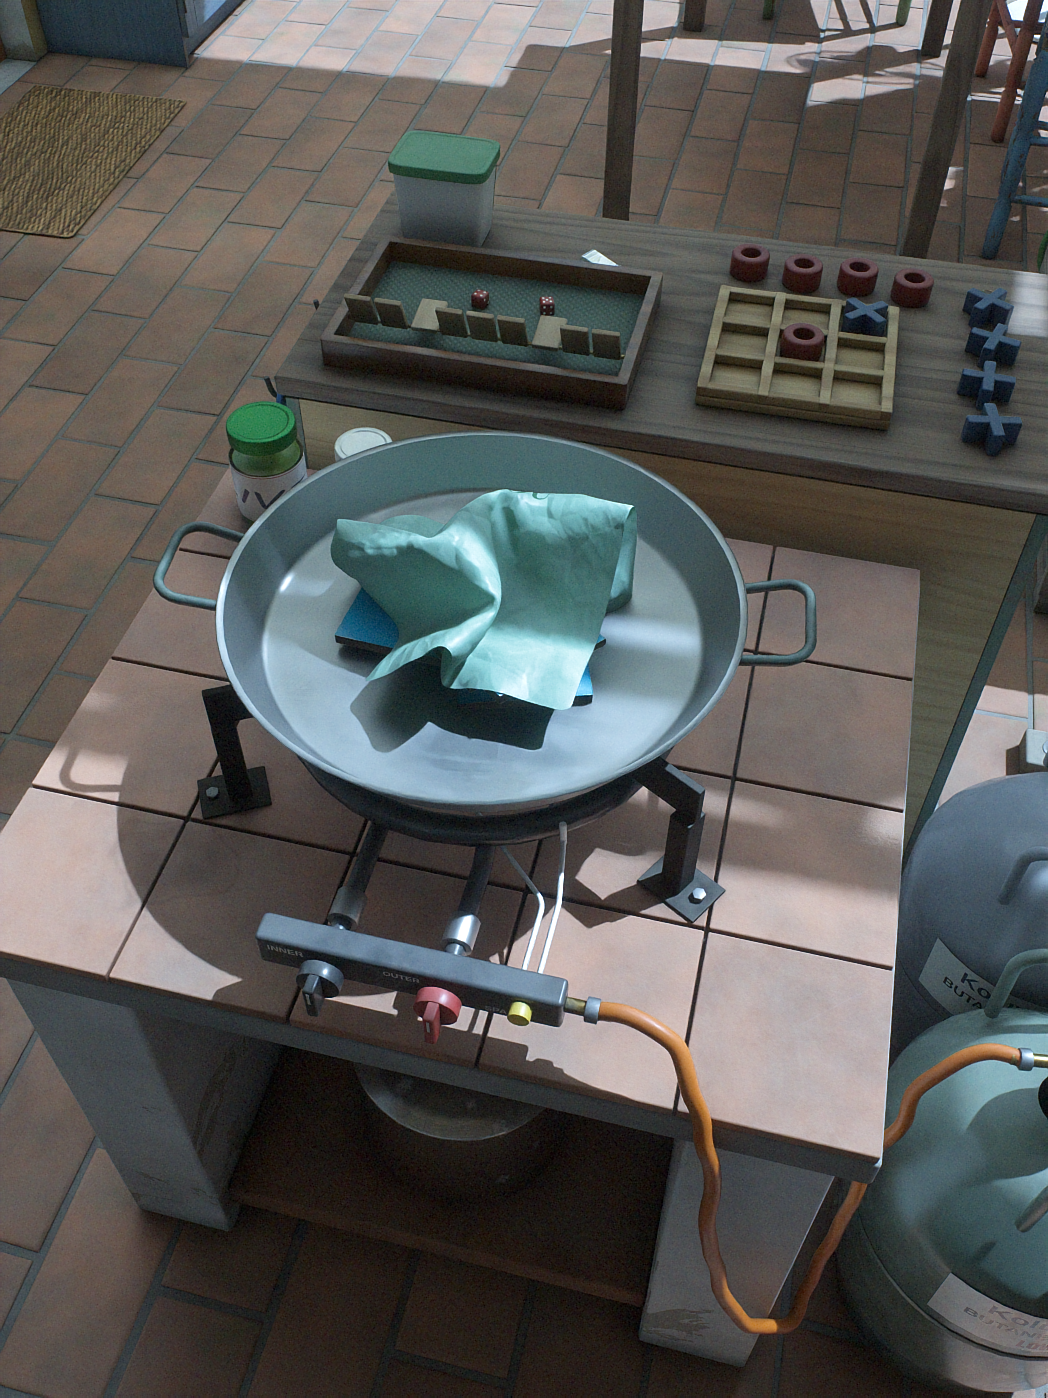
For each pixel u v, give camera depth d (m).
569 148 3.317
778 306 1.441
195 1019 1.053
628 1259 1.425
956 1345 1.254
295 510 1.144
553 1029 1.007
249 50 3.690
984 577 1.359
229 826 1.134
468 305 1.467
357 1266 1.507
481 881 1.014
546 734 1.023
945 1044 1.252
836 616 1.305
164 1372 1.433
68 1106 1.632
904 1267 1.237
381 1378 1.432
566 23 3.821
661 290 1.480
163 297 2.852
